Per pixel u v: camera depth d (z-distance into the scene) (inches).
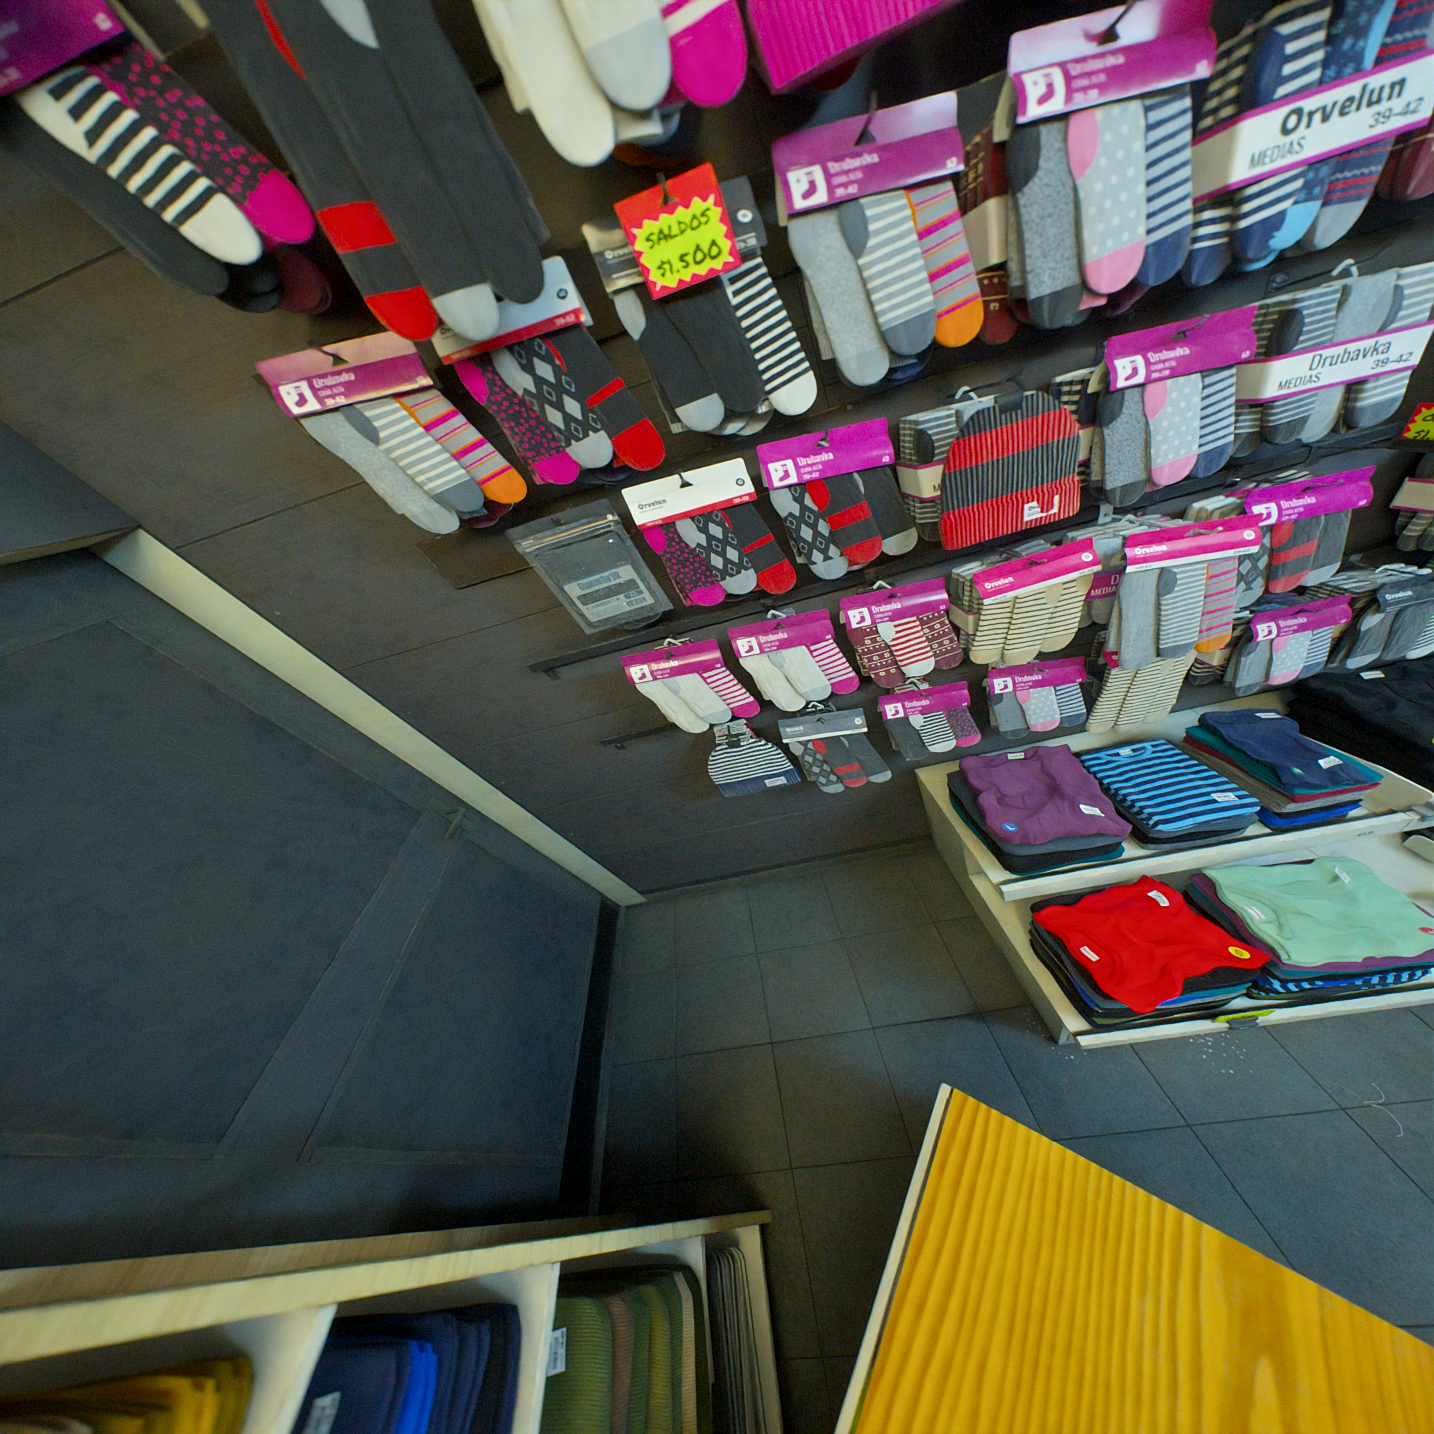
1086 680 48.05
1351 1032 44.83
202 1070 28.76
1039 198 20.98
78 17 15.55
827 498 30.22
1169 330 25.11
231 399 28.94
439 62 16.11
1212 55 18.58
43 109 16.81
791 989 61.87
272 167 18.29
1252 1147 40.92
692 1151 51.22
